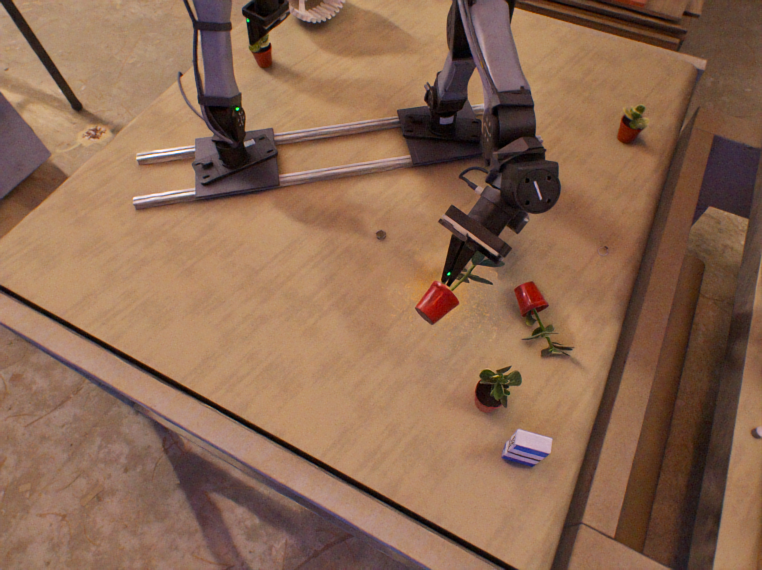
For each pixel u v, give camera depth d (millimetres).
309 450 845
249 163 1133
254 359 929
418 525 803
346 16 1485
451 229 715
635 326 1074
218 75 994
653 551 1555
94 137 2486
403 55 1390
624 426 961
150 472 1679
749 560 774
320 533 1583
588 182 1149
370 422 869
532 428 863
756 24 2958
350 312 979
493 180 717
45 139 2486
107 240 1069
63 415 1778
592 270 1027
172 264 1038
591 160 1184
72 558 1550
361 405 884
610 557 848
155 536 1580
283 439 855
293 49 1405
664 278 1131
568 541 897
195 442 1514
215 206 1116
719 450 896
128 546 1566
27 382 1841
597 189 1138
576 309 981
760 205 1179
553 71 1352
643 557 848
